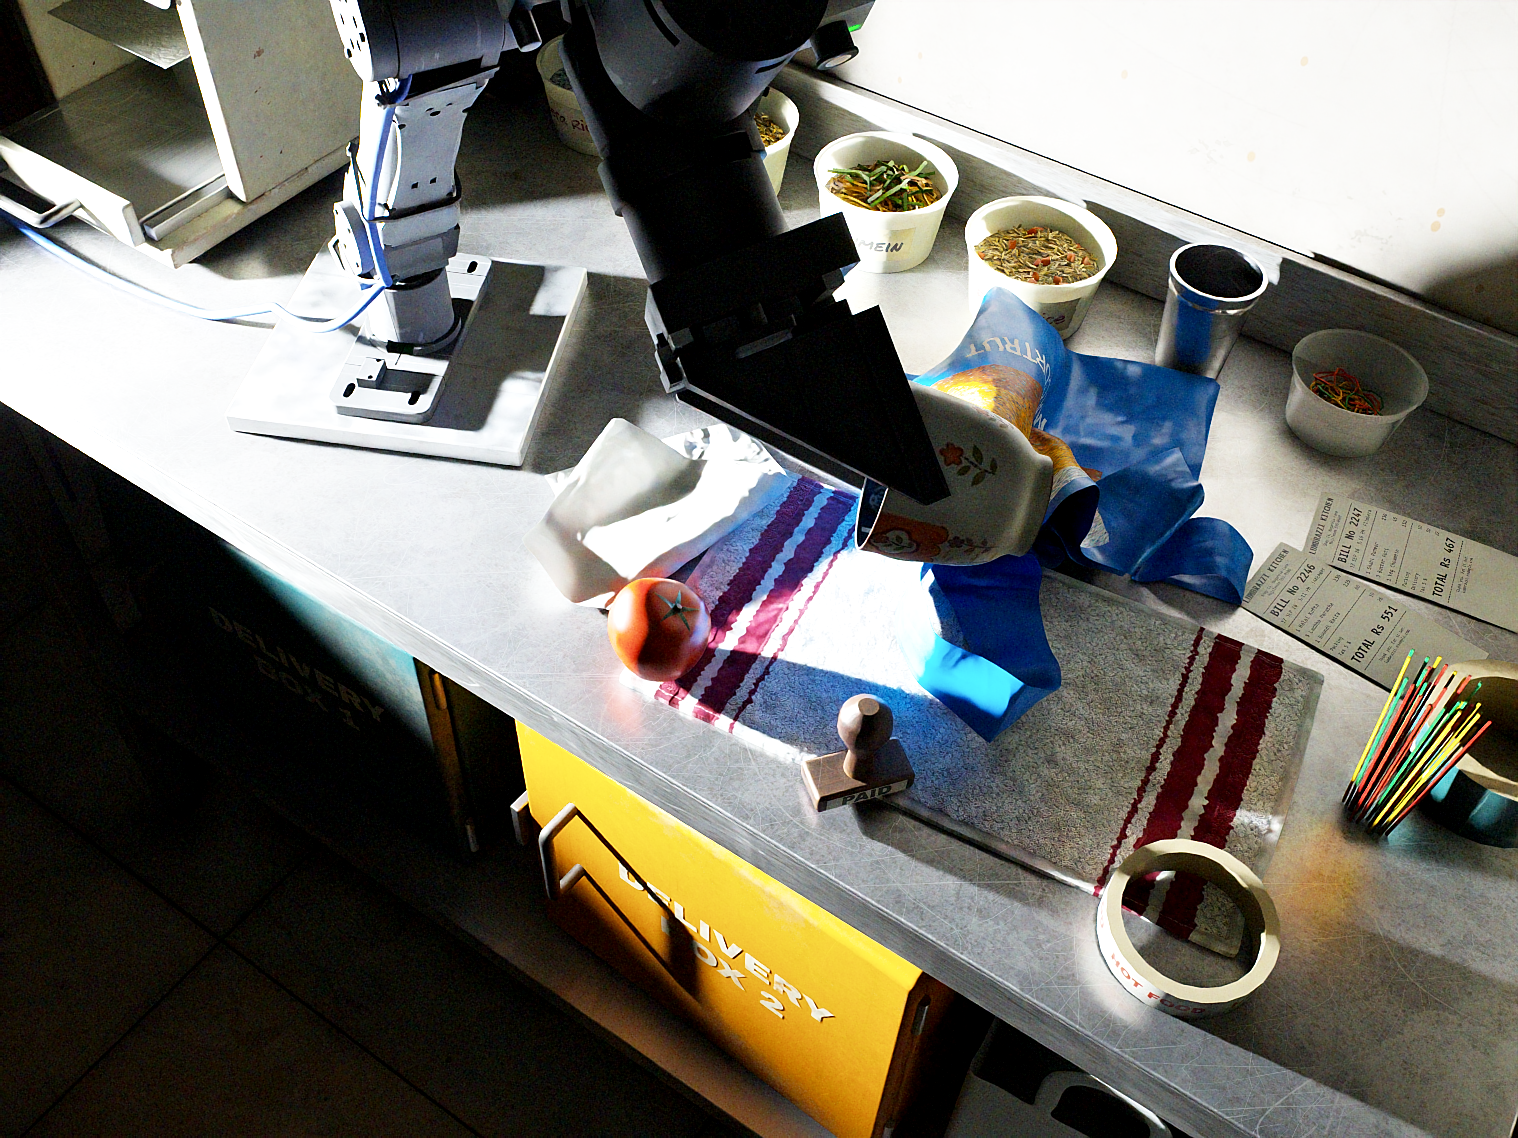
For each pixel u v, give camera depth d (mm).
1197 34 1024
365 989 1651
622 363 1091
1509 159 956
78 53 1223
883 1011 1033
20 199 1201
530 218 1210
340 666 1256
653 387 1074
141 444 1014
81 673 1932
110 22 1138
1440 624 948
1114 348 1125
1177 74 1052
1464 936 797
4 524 2105
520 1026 1629
